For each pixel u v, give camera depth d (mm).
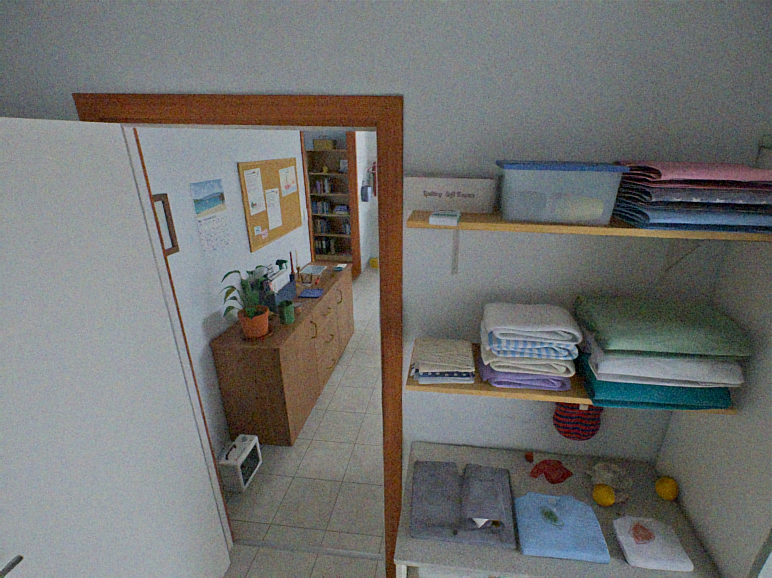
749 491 925
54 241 926
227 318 2359
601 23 898
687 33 888
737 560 951
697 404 933
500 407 1331
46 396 926
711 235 802
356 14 940
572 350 956
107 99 1062
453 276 1169
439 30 935
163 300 1290
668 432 1268
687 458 1164
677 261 1034
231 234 2350
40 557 932
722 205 837
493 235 1109
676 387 936
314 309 2648
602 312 968
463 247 1132
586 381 1037
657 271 1100
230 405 2332
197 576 1554
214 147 2145
